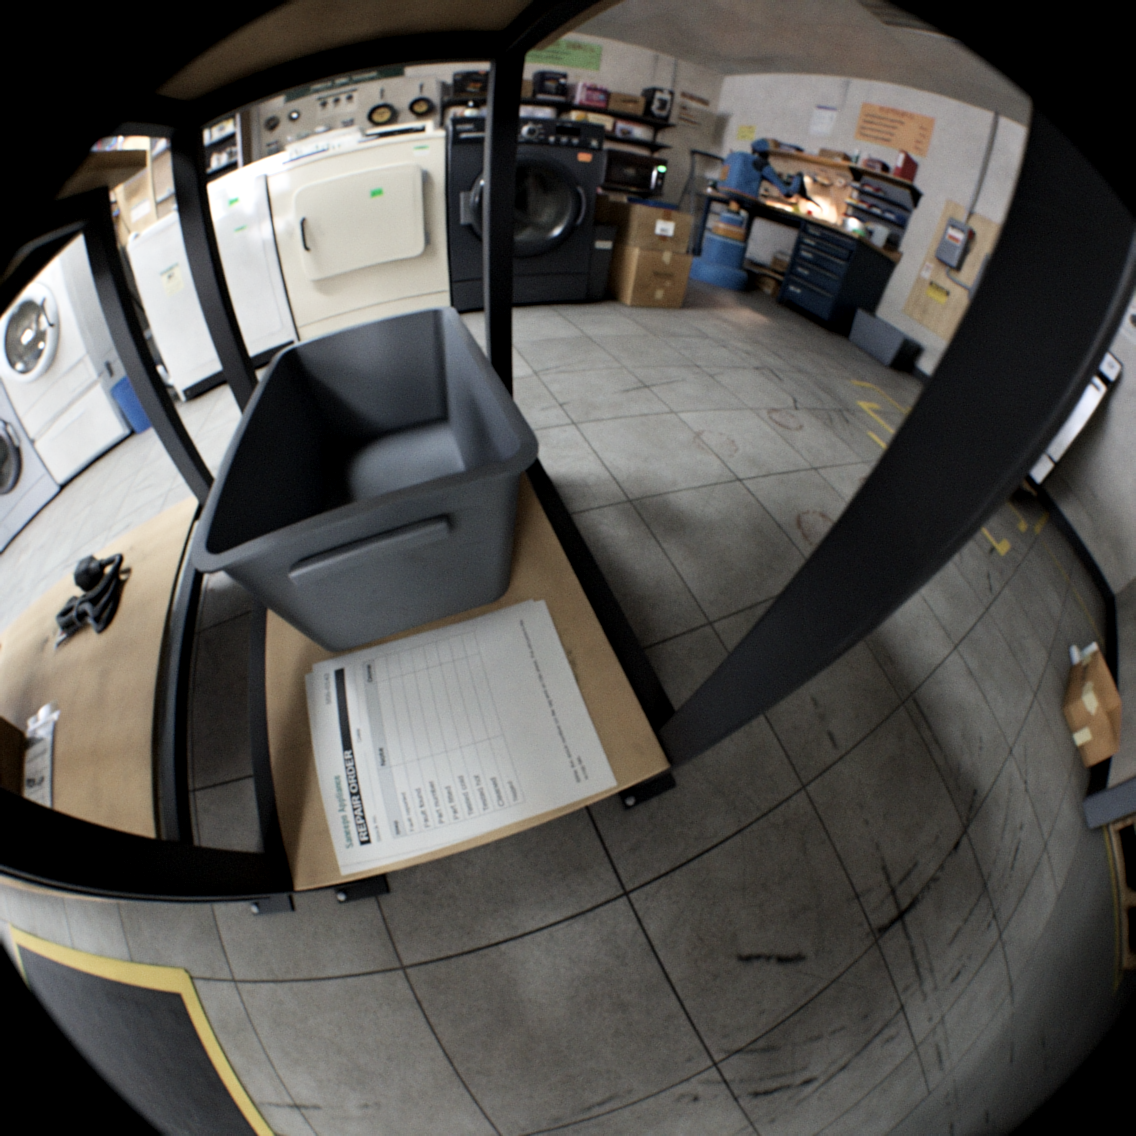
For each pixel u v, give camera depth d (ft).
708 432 3.451
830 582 0.470
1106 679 1.913
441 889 1.390
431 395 1.937
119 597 1.191
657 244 4.857
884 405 5.112
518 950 1.283
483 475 0.849
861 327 7.187
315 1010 0.910
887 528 0.364
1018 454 0.194
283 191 2.096
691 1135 0.694
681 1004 1.172
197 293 0.800
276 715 1.096
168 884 0.368
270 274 2.961
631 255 5.019
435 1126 0.647
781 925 1.383
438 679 1.252
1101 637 3.024
